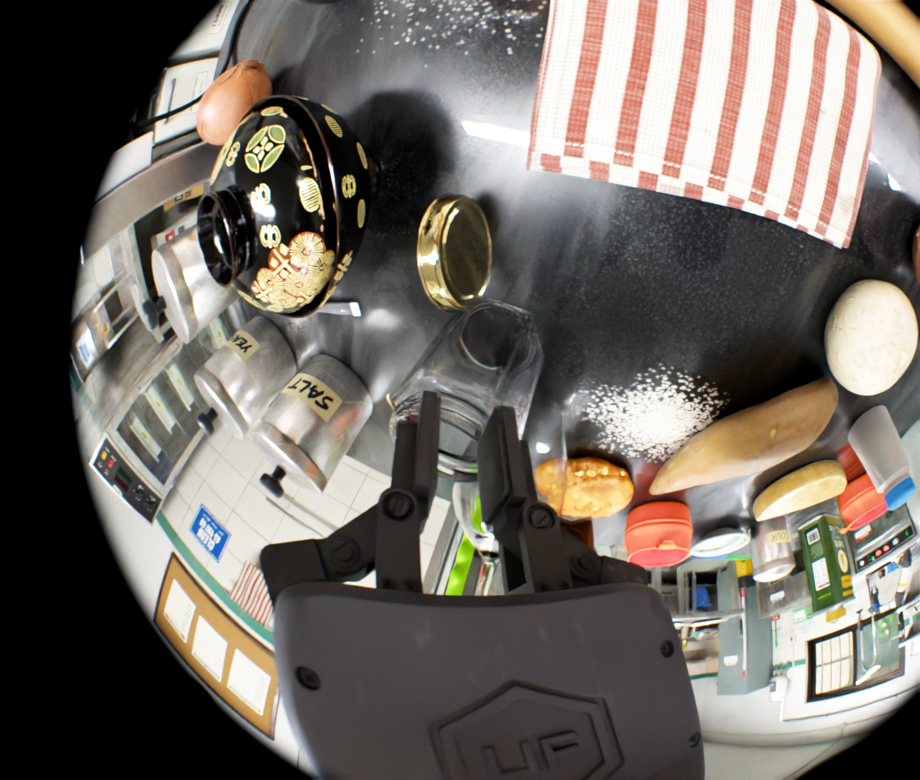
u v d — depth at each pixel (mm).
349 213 111
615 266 186
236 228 74
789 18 58
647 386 238
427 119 140
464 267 153
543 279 197
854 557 1272
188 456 684
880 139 88
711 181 138
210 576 445
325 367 258
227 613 381
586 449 293
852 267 149
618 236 174
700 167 135
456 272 146
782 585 1817
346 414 258
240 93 69
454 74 122
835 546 302
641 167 141
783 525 346
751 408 221
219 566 523
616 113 126
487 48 111
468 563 283
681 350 214
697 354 214
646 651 50
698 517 364
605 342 219
